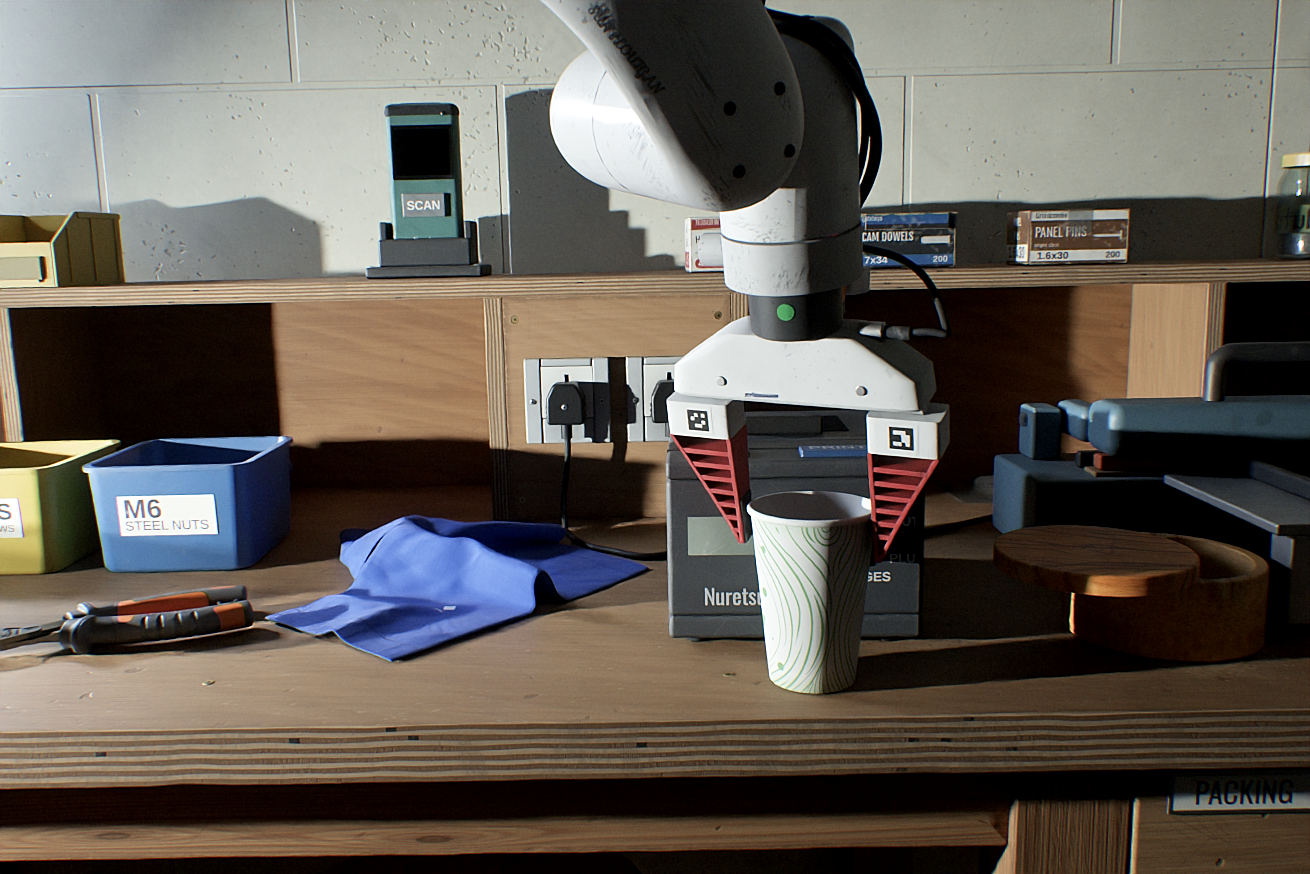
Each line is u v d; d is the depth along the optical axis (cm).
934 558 93.4
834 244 56.1
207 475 91.9
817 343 59.2
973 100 120.7
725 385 62.8
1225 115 120.8
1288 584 73.0
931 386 59.6
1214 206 122.4
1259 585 69.8
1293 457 88.7
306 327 123.6
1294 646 71.9
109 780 63.6
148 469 91.3
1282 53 119.7
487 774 63.4
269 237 123.5
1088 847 67.2
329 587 88.9
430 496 120.9
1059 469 91.8
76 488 96.8
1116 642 71.2
